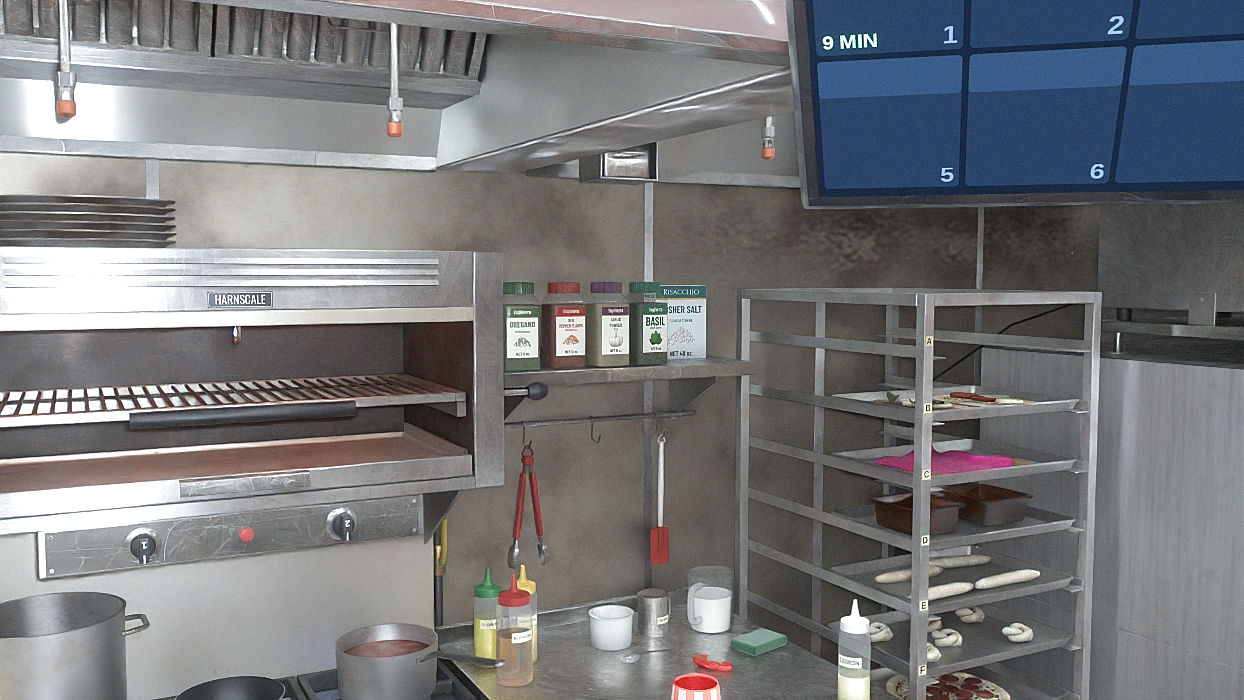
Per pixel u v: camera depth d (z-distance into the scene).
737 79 1.316
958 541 2.231
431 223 2.432
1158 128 0.781
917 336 2.139
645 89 1.525
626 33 1.055
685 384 2.670
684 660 2.323
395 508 1.856
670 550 2.784
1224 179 0.796
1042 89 0.781
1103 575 2.429
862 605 3.101
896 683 2.515
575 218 2.599
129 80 1.990
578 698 2.115
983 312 3.255
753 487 2.895
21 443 1.984
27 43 1.755
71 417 1.633
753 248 2.847
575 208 2.598
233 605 2.174
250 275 1.716
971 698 2.426
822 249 2.955
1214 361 2.302
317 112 2.235
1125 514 2.373
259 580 2.195
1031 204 0.849
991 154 0.825
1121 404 2.374
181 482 1.668
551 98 1.821
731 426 2.849
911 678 2.185
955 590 2.325
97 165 2.109
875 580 2.427
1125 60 0.753
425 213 2.424
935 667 2.214
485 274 1.905
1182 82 0.754
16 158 2.043
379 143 2.324
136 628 1.894
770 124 1.959
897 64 0.793
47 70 1.890
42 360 1.992
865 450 2.504
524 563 2.592
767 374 2.894
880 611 3.135
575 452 2.638
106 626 1.826
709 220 2.778
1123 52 0.750
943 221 3.156
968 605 2.259
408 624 2.240
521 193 2.530
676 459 2.776
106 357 2.042
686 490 2.796
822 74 0.812
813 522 2.863
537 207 2.551
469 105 2.192
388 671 2.050
